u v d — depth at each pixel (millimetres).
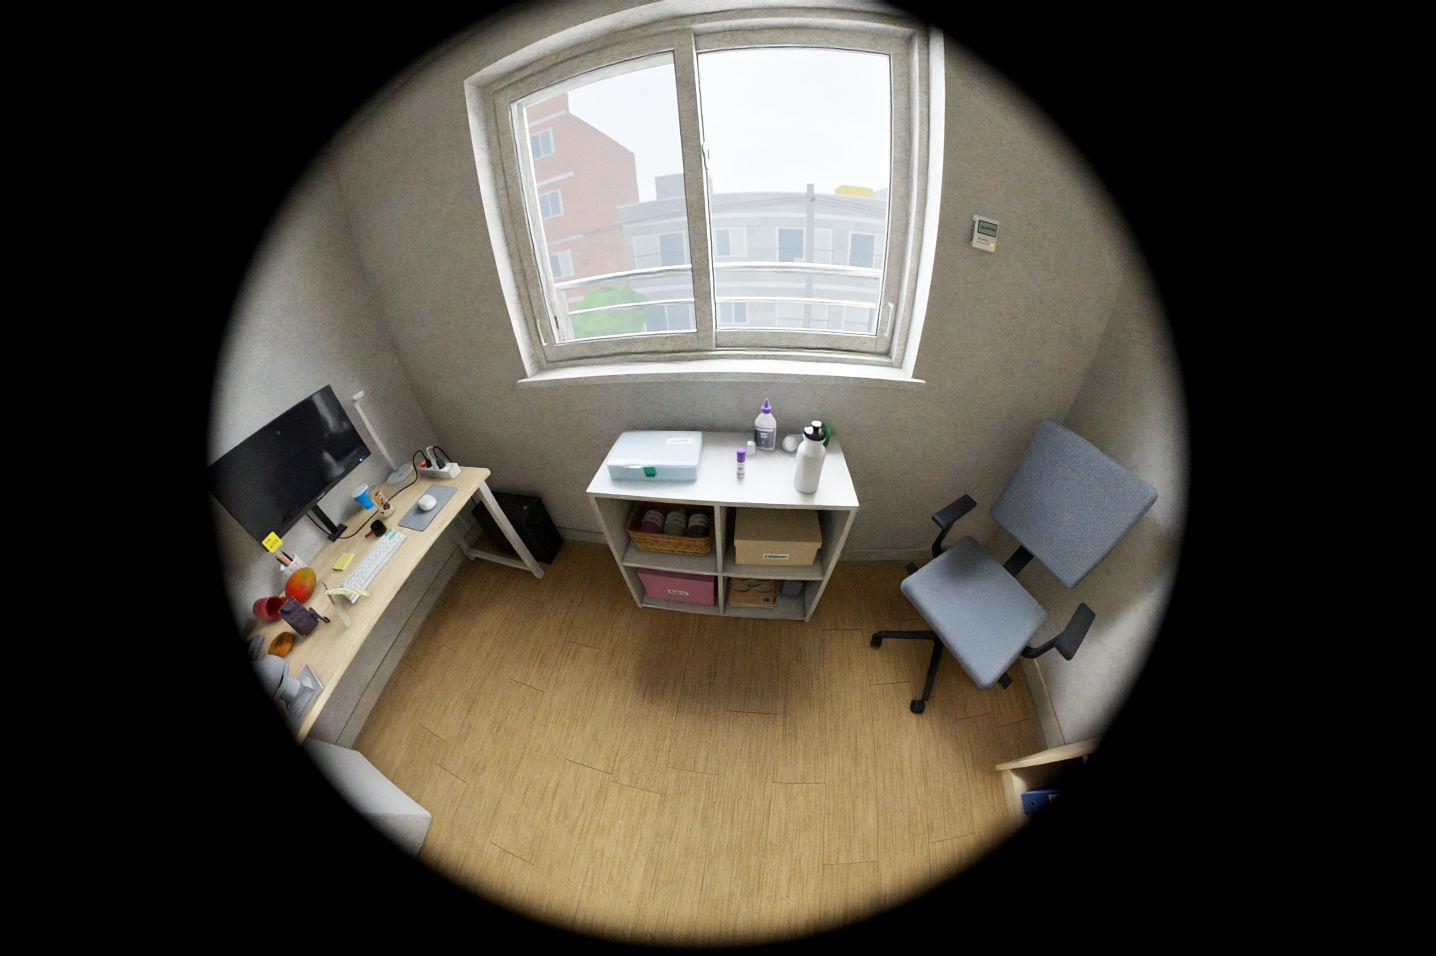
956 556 918
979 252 590
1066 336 626
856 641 1128
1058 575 618
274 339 531
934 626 762
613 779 765
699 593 1265
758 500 831
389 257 806
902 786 631
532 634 1242
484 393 1179
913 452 1040
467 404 1233
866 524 1305
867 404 965
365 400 975
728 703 995
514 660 1129
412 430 1258
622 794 722
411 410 1243
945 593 817
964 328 735
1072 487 581
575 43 427
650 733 911
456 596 1381
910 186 619
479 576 1499
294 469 563
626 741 884
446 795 607
